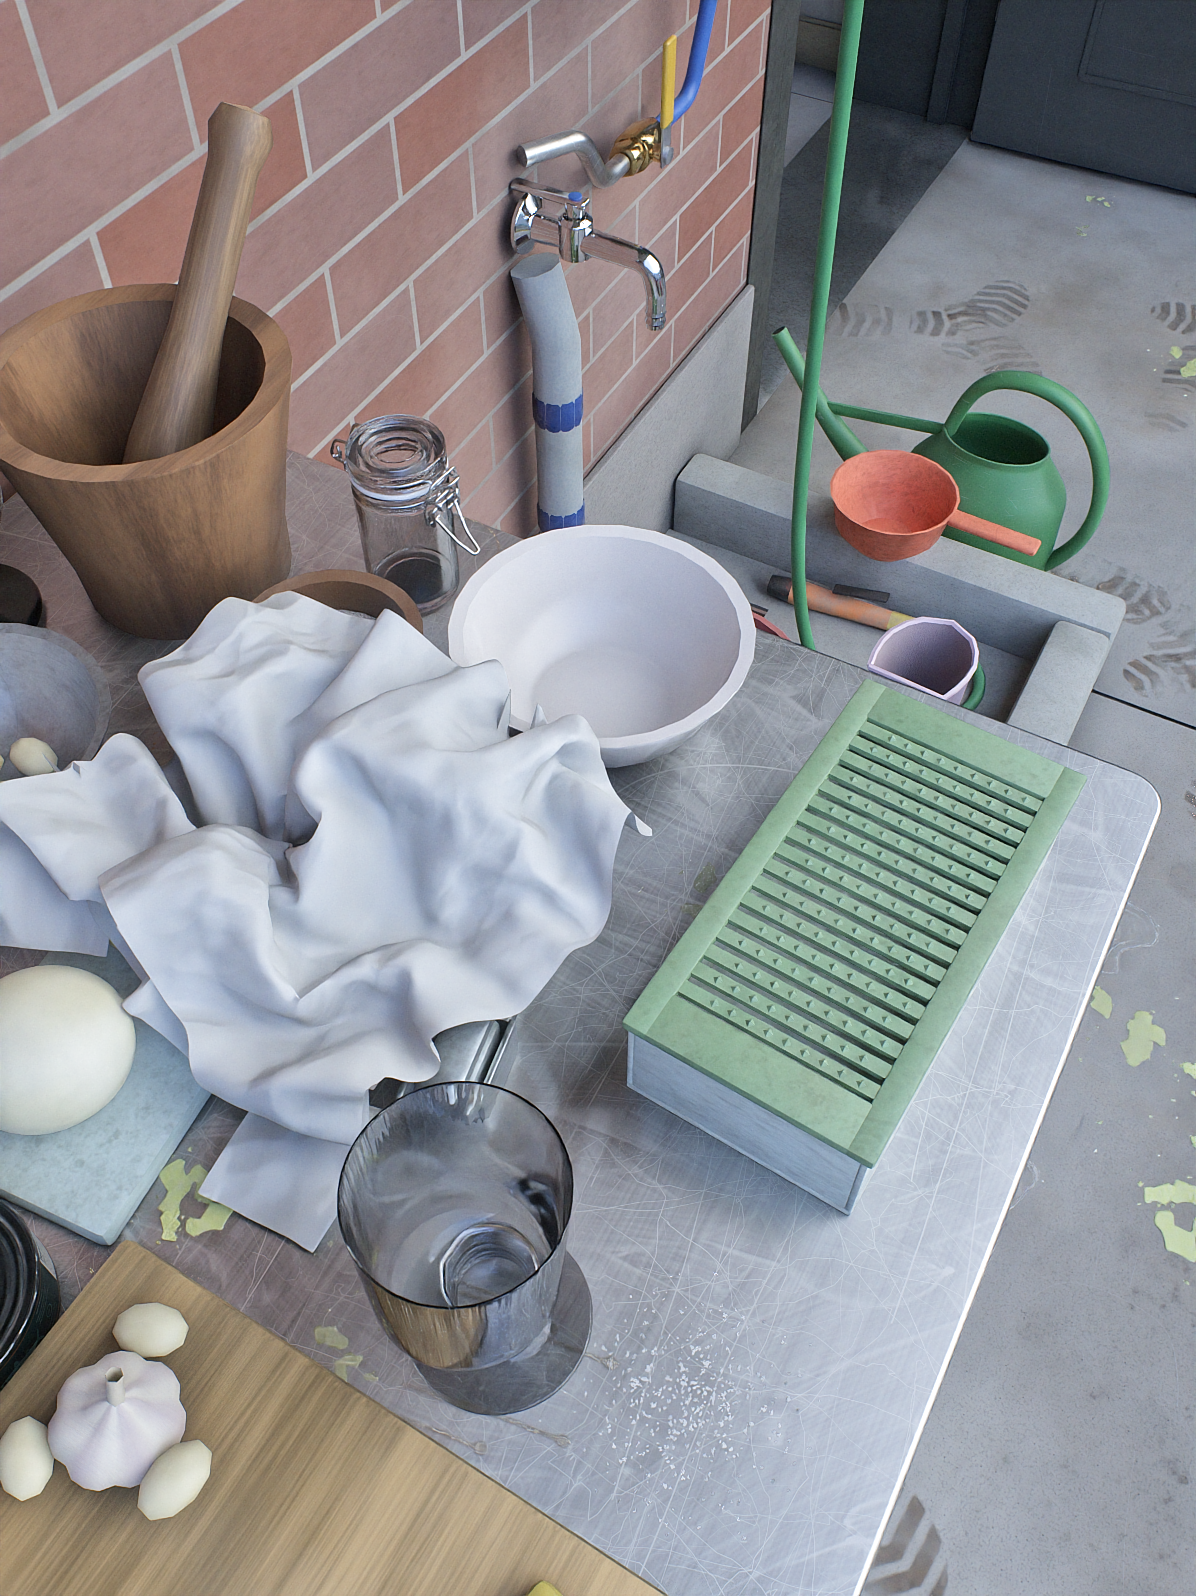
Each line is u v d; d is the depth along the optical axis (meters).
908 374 2.158
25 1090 0.537
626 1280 0.549
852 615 1.795
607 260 1.227
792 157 2.539
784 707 0.726
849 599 1.797
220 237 0.687
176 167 0.870
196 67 0.853
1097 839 0.675
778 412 2.103
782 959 0.569
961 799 0.620
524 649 0.731
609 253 1.220
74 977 0.565
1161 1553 1.189
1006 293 2.285
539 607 0.736
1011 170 2.510
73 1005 0.553
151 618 0.742
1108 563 1.908
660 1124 0.588
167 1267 0.530
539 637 0.737
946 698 1.297
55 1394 0.502
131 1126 0.574
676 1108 0.585
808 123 2.610
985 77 2.459
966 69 2.517
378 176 1.056
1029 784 0.622
